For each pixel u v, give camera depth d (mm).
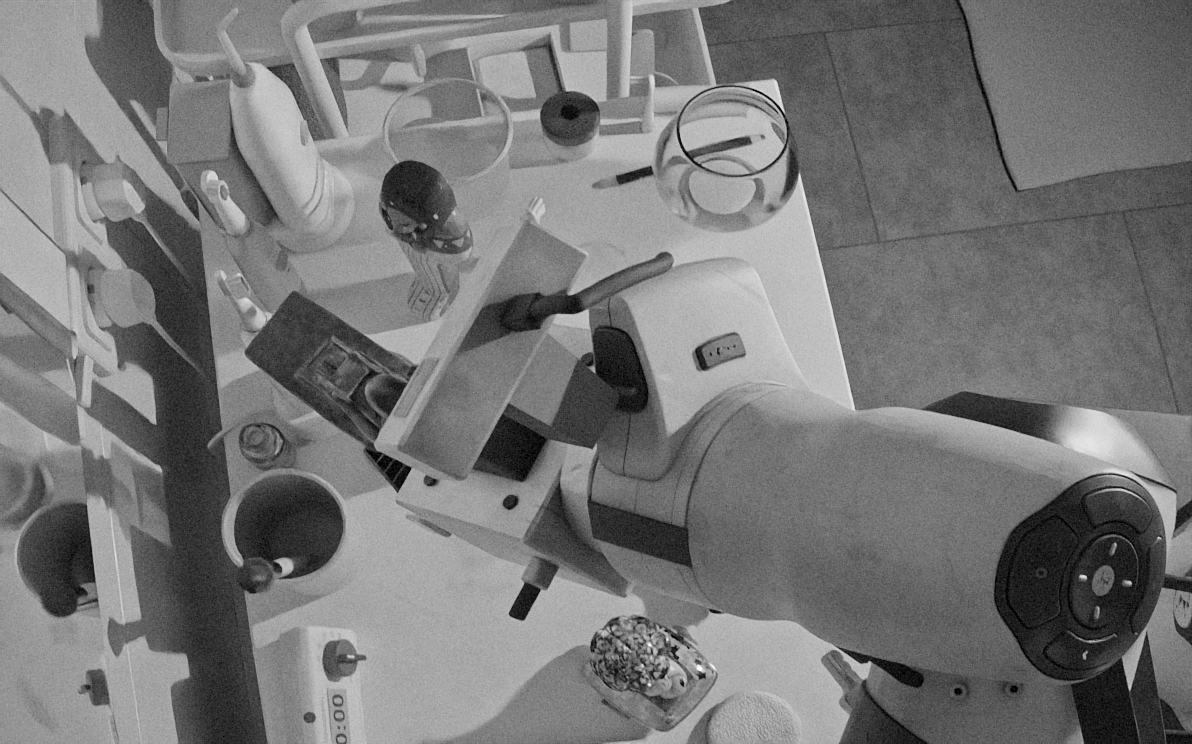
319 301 1014
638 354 529
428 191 825
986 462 462
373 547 973
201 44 1027
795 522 489
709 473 518
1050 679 458
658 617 962
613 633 879
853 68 1885
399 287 1017
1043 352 1792
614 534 549
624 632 878
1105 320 1802
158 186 1129
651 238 1025
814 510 485
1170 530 547
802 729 944
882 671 563
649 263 513
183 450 1074
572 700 949
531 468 591
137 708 835
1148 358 1790
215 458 1178
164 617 935
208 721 991
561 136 997
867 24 1901
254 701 1147
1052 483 450
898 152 1856
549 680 952
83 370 736
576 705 948
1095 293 1811
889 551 464
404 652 957
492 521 589
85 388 736
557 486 580
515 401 507
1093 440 526
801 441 508
